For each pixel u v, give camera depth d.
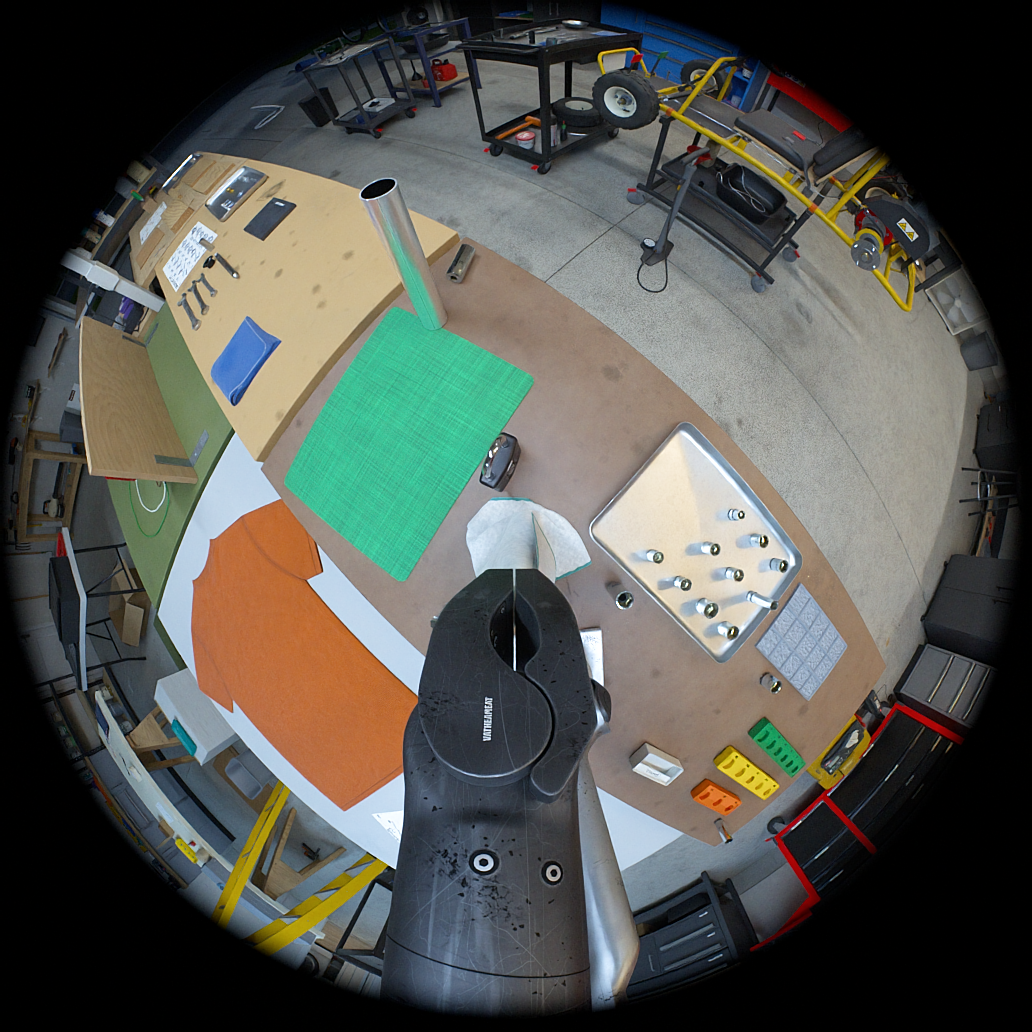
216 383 0.504
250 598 0.599
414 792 0.083
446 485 0.462
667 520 0.434
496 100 1.417
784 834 0.981
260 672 0.597
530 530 0.362
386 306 0.501
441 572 0.463
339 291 0.488
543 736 0.092
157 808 0.749
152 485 0.651
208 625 0.614
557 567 0.448
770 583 0.417
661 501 0.435
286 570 0.589
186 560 0.629
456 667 0.118
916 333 1.113
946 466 1.090
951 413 1.072
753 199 0.972
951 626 0.798
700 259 1.294
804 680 0.405
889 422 1.171
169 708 1.049
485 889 0.052
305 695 0.584
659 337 1.314
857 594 1.190
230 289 0.521
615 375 0.446
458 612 0.146
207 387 0.630
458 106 1.443
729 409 1.282
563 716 0.099
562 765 0.083
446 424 0.463
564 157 1.363
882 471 1.180
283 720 0.591
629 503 0.439
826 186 0.625
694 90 0.522
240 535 0.603
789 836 0.944
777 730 0.408
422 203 1.430
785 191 1.222
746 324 1.274
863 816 0.633
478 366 0.461
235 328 0.513
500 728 0.095
